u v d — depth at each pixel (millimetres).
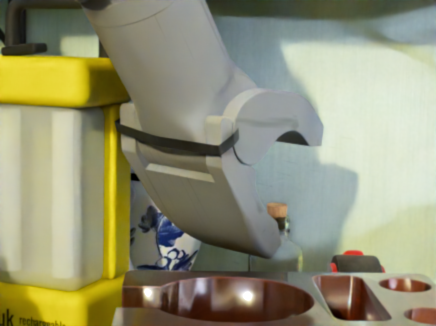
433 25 699
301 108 584
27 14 793
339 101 726
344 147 729
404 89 711
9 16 599
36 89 542
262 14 735
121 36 492
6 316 569
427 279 516
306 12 725
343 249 739
